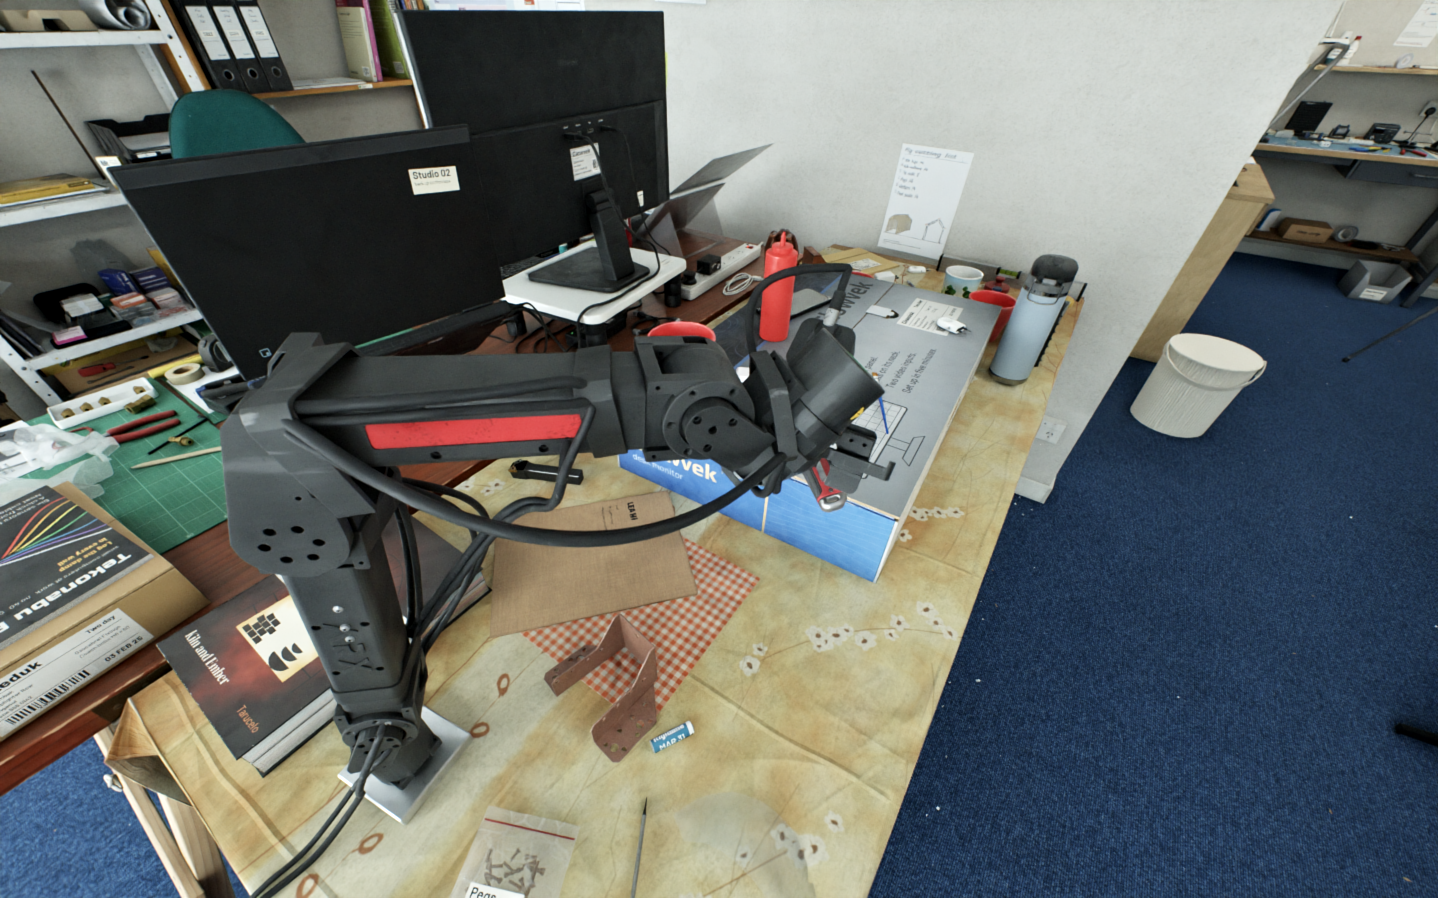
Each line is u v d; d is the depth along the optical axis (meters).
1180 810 1.195
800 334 0.431
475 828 0.521
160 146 1.800
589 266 1.282
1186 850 1.138
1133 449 2.181
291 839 0.512
